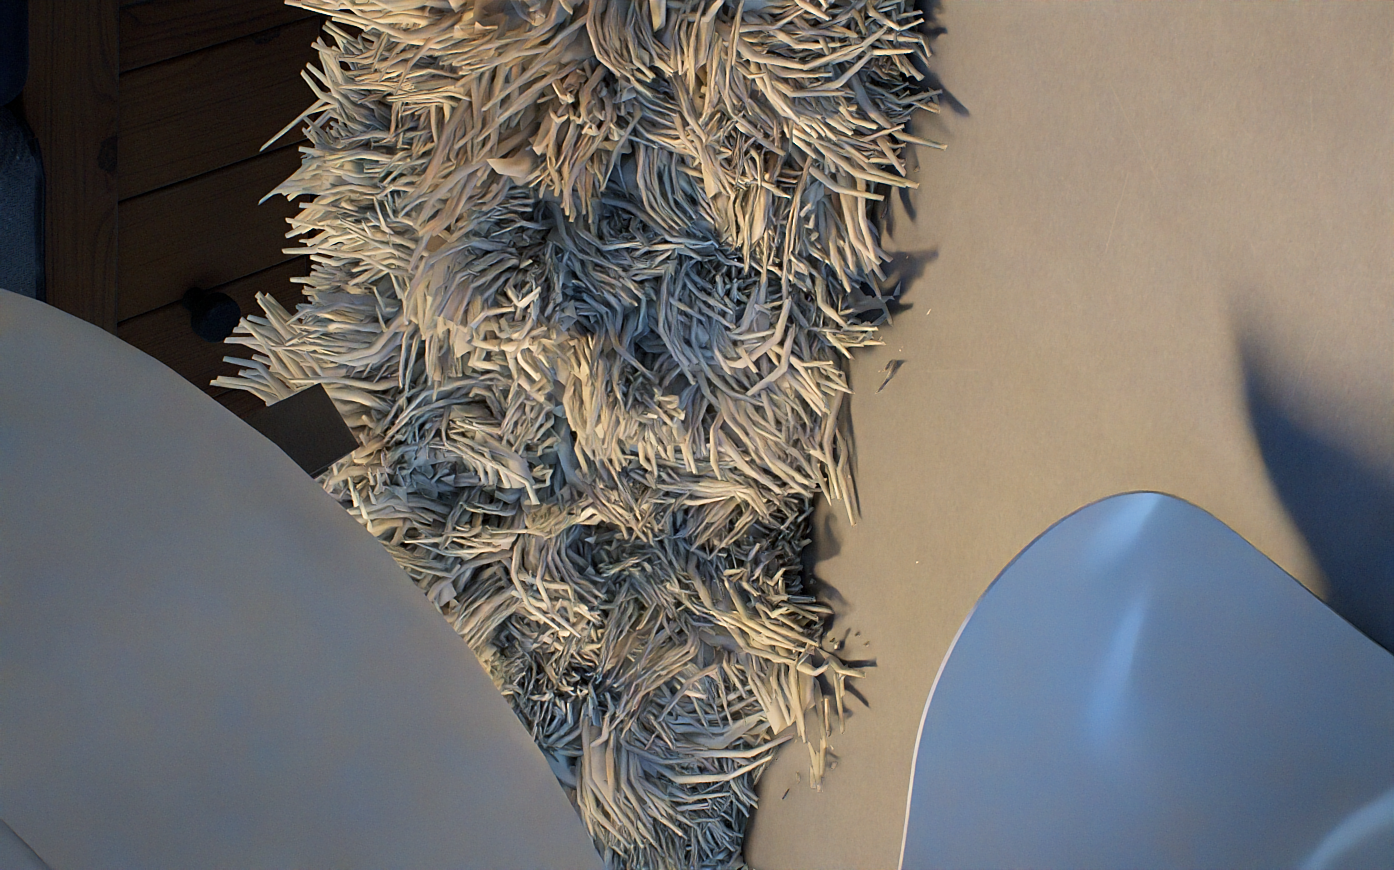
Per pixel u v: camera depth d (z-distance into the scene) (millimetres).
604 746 706
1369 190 515
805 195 613
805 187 604
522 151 603
